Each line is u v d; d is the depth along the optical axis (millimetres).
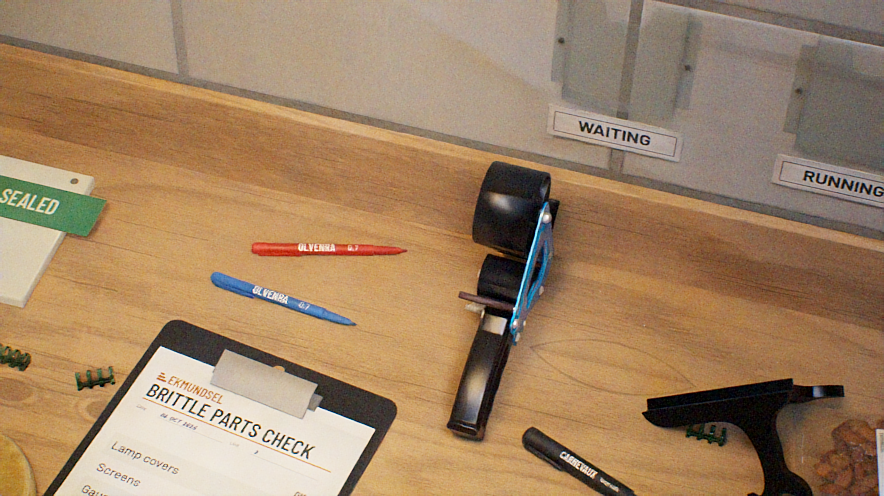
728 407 1507
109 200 1719
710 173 1579
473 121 1617
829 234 1577
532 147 1619
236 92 1678
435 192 1671
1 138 1770
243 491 1498
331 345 1609
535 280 1617
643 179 1610
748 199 1589
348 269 1669
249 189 1733
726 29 1462
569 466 1513
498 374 1538
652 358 1609
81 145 1766
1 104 1756
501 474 1522
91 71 1690
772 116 1513
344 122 1654
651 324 1635
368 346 1609
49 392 1566
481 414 1513
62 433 1538
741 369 1603
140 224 1699
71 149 1762
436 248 1689
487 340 1528
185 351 1596
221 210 1714
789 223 1584
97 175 1740
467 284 1660
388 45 1580
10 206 1692
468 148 1636
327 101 1651
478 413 1510
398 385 1581
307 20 1586
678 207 1596
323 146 1669
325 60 1614
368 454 1527
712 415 1517
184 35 1644
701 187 1594
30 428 1540
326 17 1577
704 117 1535
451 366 1597
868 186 1535
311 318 1629
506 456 1534
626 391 1583
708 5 1452
